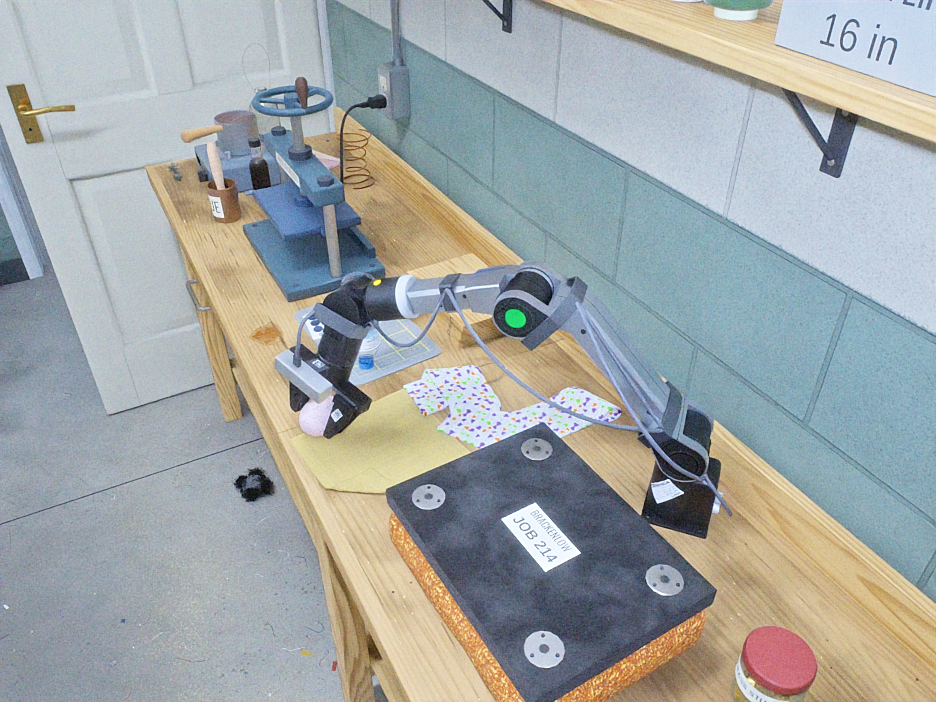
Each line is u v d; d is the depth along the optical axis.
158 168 2.047
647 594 0.840
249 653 1.846
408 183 1.869
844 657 0.892
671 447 0.964
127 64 2.029
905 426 0.858
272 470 2.340
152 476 2.322
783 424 1.025
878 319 0.850
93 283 2.284
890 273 0.821
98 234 2.225
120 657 1.838
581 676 0.772
